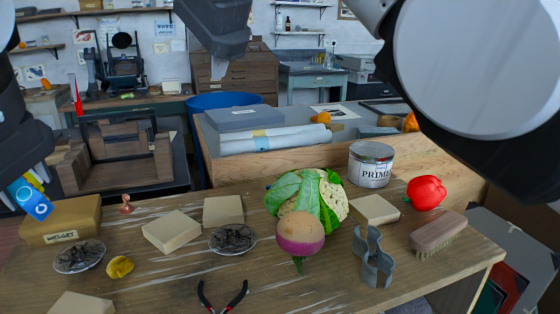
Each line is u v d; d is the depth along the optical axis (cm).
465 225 62.9
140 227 66.2
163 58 300.8
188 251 59.5
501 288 80.7
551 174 11.4
